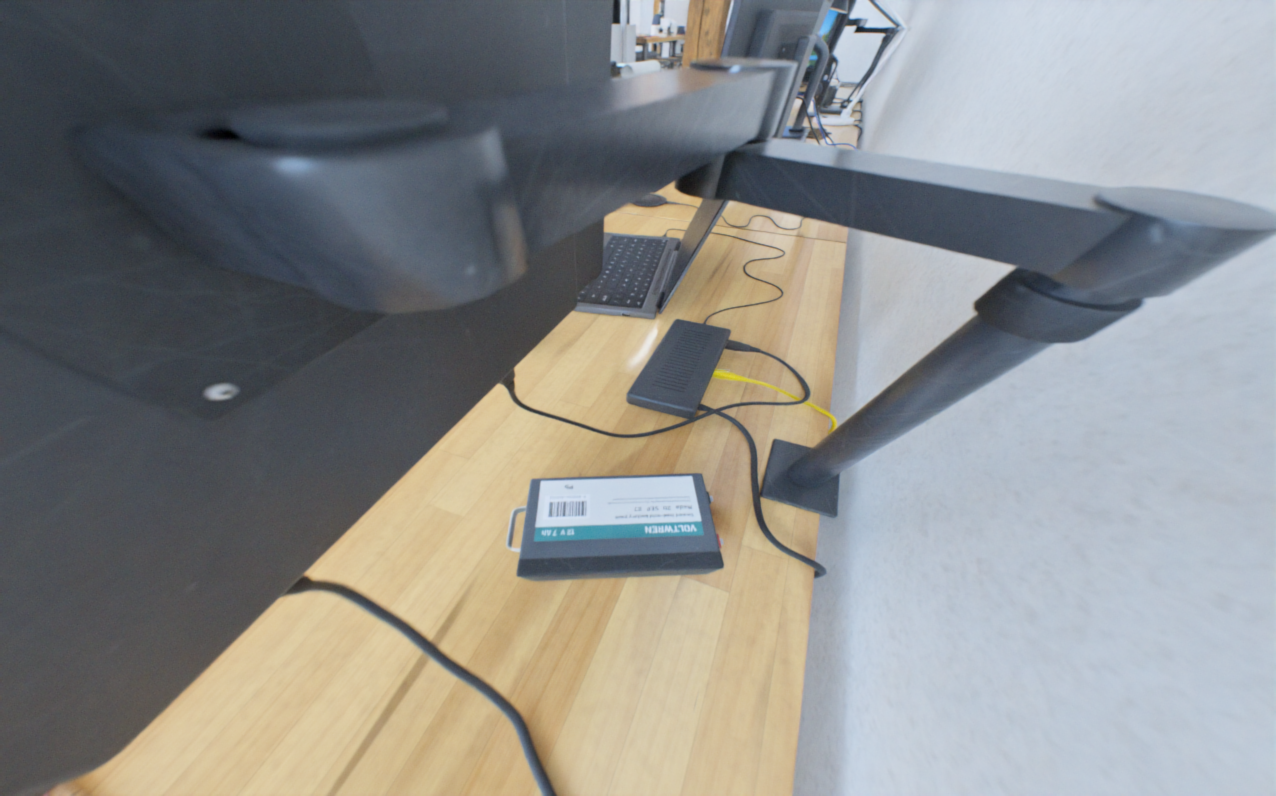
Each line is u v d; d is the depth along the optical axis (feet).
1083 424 0.620
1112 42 0.948
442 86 0.406
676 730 0.826
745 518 1.177
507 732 0.822
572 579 1.022
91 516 0.299
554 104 0.304
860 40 10.472
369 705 0.852
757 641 0.945
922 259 1.543
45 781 0.354
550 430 1.424
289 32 0.270
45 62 0.193
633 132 0.317
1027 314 0.517
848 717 0.867
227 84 0.254
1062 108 1.038
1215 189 0.573
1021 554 0.631
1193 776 0.371
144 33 0.216
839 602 1.098
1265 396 0.431
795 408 1.512
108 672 0.362
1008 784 0.516
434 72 0.391
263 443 0.401
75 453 0.275
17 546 0.269
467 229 0.215
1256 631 0.370
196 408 0.320
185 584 0.392
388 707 0.850
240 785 0.762
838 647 1.013
